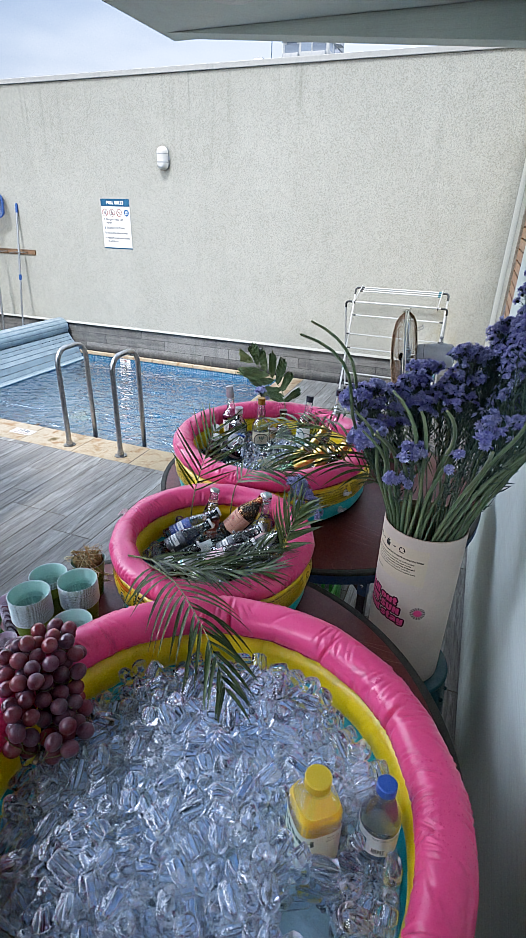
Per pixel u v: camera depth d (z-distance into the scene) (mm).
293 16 2940
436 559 1326
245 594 1258
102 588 1509
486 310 5080
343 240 5308
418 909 667
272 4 2777
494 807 1106
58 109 5870
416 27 2795
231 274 5898
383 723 941
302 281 5631
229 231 5707
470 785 1435
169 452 4178
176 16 2986
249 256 5737
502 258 4854
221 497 1701
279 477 1752
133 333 6741
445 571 1350
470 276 5012
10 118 6133
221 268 5913
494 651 1482
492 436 939
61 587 1306
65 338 6964
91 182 6079
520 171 4540
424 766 828
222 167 5461
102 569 1475
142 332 6684
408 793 841
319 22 2946
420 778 817
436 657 1525
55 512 3318
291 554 1377
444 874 692
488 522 2264
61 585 1308
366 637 1388
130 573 1308
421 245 5062
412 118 4676
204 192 5637
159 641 1156
